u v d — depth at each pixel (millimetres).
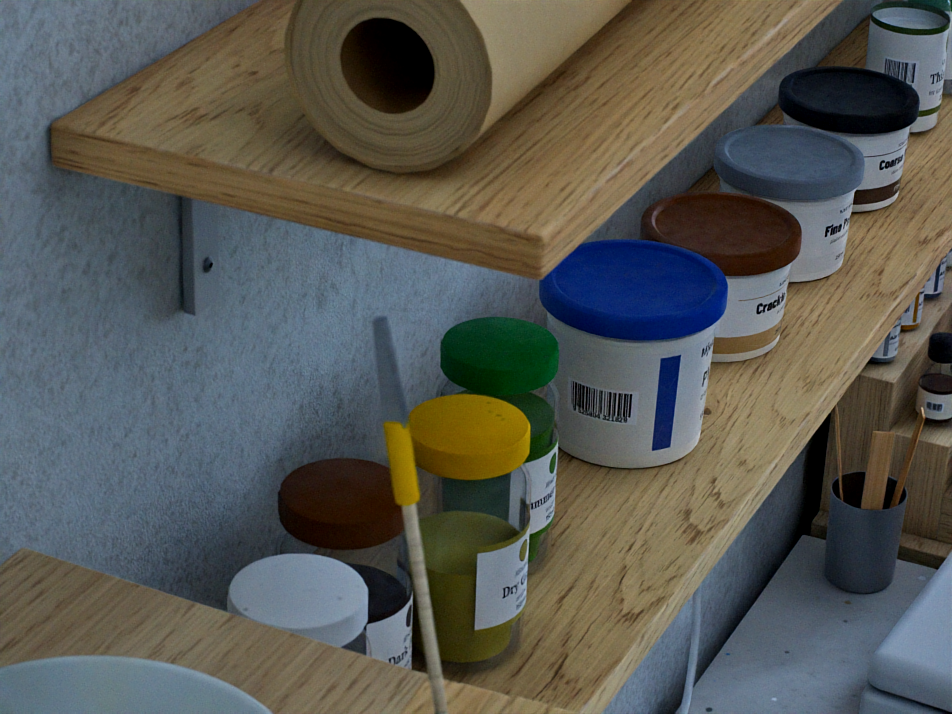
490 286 1343
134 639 875
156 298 1018
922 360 2051
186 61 966
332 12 859
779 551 2052
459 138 861
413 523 702
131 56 955
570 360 1269
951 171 1642
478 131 856
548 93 947
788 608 1927
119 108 923
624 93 950
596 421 1276
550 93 947
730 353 1390
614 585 1191
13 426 941
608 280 1280
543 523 1185
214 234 1033
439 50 849
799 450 1338
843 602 1936
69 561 1003
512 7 861
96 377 989
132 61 957
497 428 1088
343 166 881
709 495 1267
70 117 914
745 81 998
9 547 958
